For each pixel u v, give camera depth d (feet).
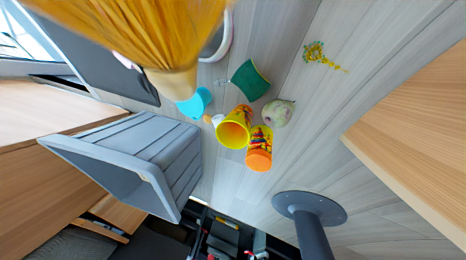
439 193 0.498
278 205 1.804
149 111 1.475
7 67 1.605
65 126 1.134
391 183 0.604
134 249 2.205
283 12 0.662
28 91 1.487
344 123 0.896
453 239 0.464
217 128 0.779
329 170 1.187
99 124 1.293
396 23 0.601
